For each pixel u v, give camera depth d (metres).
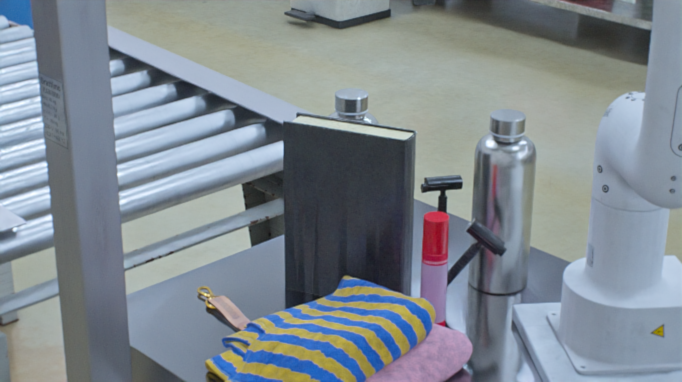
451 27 5.103
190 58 4.684
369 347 1.250
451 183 1.504
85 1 1.148
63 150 1.196
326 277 1.462
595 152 1.266
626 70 4.572
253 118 1.863
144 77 1.980
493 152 1.418
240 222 1.779
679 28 1.072
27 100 1.858
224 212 3.374
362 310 1.318
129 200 1.566
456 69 4.575
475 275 1.488
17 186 1.611
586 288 1.299
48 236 1.490
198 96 1.898
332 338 1.253
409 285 1.446
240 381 1.269
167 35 4.970
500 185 1.425
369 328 1.267
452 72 4.541
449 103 4.221
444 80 4.454
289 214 1.452
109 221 1.242
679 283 1.313
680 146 1.112
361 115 1.497
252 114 1.862
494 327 1.409
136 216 1.577
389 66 4.605
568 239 3.227
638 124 1.182
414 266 1.550
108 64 1.186
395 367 1.269
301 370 1.231
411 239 1.424
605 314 1.272
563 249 3.172
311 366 1.229
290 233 1.461
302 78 4.467
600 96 4.296
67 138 1.183
